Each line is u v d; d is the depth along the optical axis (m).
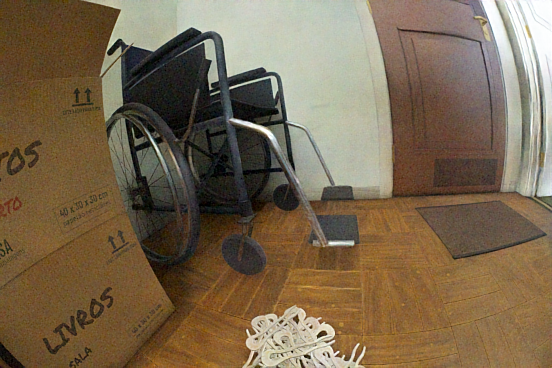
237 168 0.428
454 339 0.194
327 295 0.427
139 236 0.810
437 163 0.776
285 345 0.290
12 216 0.088
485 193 0.690
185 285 0.512
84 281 0.205
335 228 0.495
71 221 0.201
